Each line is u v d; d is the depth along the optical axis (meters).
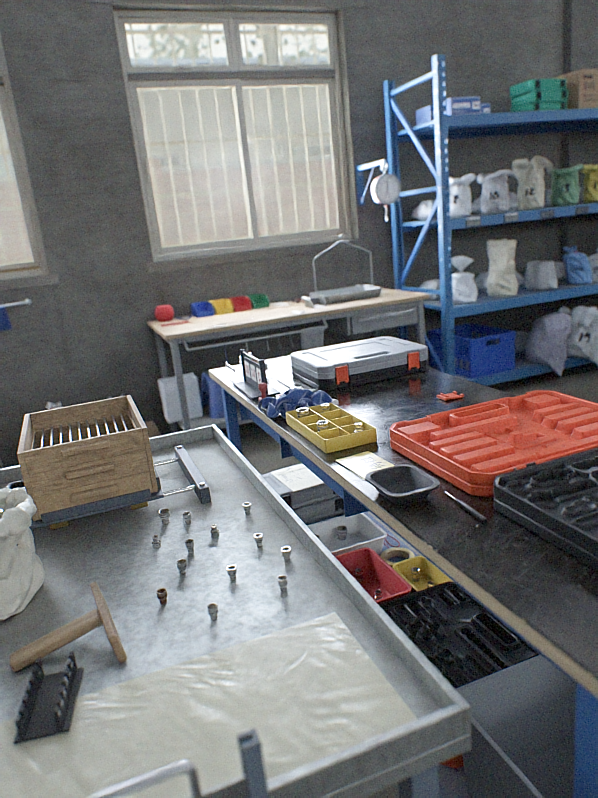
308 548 1.188
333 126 4.093
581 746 0.725
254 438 3.751
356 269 4.232
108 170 3.539
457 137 4.132
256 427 3.955
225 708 0.818
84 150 3.472
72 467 1.321
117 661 0.936
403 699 0.804
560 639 0.696
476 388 1.683
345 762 0.679
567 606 0.751
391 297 3.705
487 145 4.385
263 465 3.310
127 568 1.199
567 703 1.226
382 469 1.137
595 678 0.637
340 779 0.682
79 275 3.607
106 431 1.516
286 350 4.178
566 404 1.344
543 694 1.203
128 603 1.083
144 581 1.147
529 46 4.332
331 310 3.471
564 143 4.581
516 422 1.307
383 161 3.748
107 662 0.936
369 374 1.841
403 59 4.023
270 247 4.079
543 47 4.373
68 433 1.621
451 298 3.752
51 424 1.601
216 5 3.555
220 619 1.011
